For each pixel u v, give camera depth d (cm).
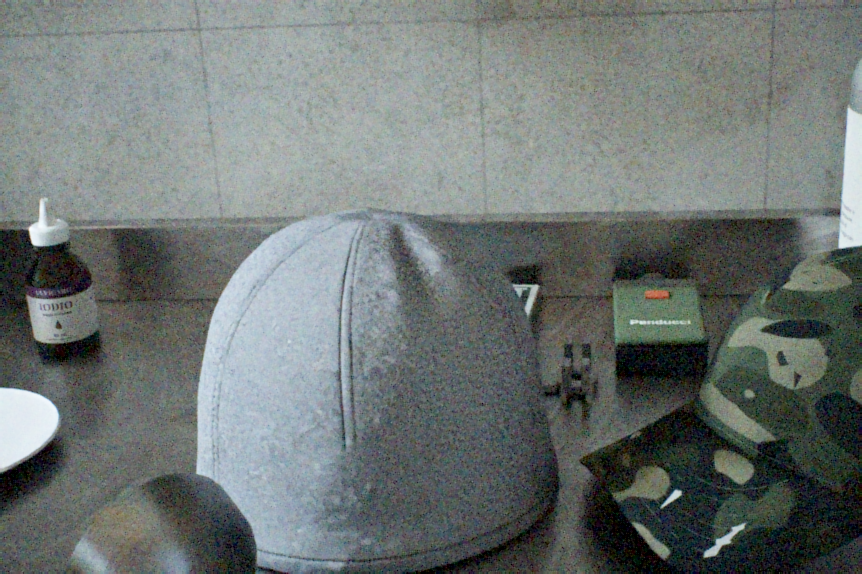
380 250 62.8
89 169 97.4
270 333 61.7
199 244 96.3
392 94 92.6
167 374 86.0
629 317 84.0
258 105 94.0
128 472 73.9
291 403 60.9
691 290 87.7
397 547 62.0
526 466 64.9
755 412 62.1
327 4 90.7
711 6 87.7
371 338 60.5
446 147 93.6
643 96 90.6
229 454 63.7
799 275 63.2
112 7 92.5
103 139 96.4
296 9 91.1
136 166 96.9
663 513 61.6
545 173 93.5
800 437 61.2
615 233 92.3
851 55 87.9
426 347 60.9
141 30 92.9
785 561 60.6
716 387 64.3
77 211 98.9
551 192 94.0
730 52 88.8
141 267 97.6
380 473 60.9
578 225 92.4
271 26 91.7
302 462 61.3
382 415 60.3
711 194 92.7
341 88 92.8
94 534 54.1
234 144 95.4
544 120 92.0
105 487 72.5
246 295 63.5
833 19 87.2
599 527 65.9
